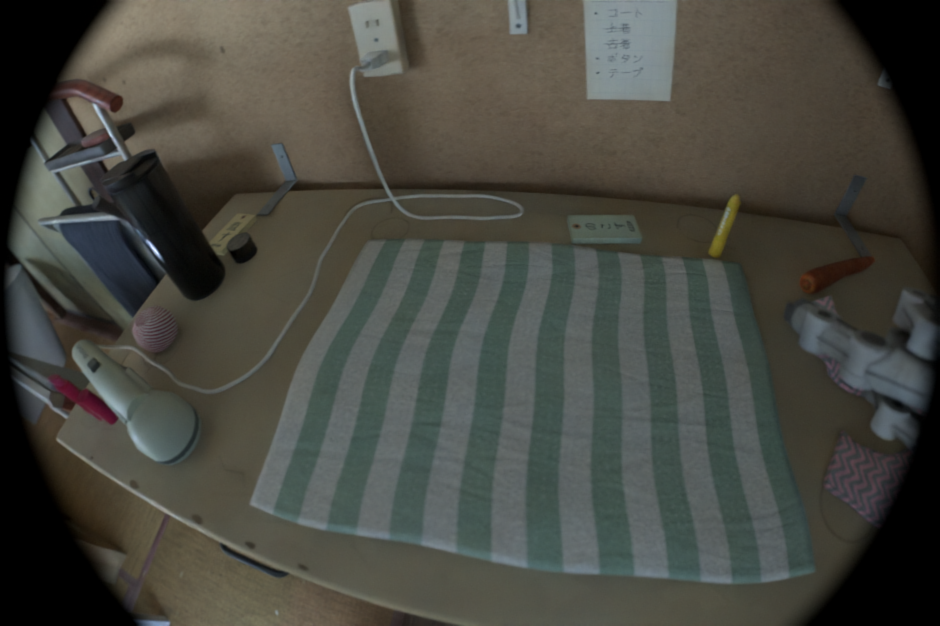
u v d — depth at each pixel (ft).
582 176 1.775
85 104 1.837
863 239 1.399
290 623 2.584
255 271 1.605
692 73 1.295
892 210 1.394
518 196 1.763
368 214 1.784
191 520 0.900
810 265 1.328
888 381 0.529
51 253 3.954
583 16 1.243
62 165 1.617
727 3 1.058
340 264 1.571
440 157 1.850
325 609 2.682
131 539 2.996
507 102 1.578
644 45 1.264
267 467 0.983
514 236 1.580
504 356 1.178
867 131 1.192
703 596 0.692
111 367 0.976
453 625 2.578
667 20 1.169
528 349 1.190
